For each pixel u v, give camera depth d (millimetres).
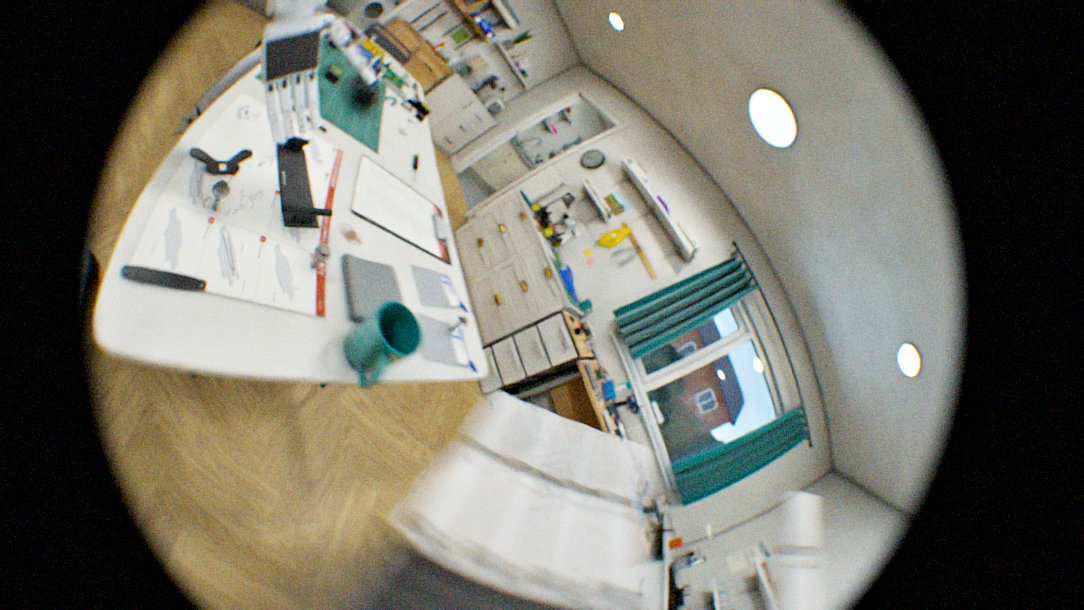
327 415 805
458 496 71
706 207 1855
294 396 711
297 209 280
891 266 357
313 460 658
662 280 1953
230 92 161
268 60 110
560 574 51
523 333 1760
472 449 104
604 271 2178
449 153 3340
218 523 220
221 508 261
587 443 104
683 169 1985
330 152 411
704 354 1768
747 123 998
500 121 3128
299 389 743
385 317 356
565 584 51
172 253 108
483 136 3198
